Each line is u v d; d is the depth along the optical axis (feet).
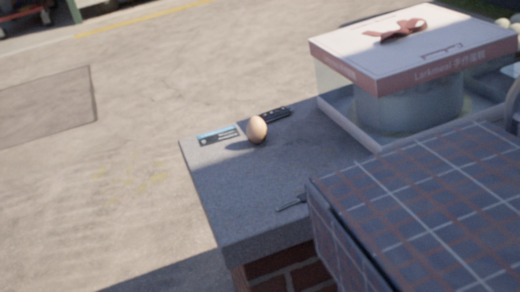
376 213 1.630
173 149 6.677
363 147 3.070
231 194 2.914
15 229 5.761
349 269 1.642
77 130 7.828
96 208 5.806
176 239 5.024
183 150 3.492
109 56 10.909
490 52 2.814
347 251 1.599
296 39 9.497
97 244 5.214
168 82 8.867
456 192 1.632
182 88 8.495
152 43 11.133
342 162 2.974
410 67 2.695
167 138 6.991
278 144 3.304
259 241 2.592
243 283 3.083
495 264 1.351
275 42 9.589
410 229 1.532
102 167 6.624
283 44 9.402
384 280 1.513
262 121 3.298
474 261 1.375
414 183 1.719
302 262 2.870
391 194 1.695
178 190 5.790
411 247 1.470
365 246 1.522
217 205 2.848
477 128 1.955
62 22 14.822
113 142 7.214
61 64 11.097
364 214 1.640
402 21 3.312
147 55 10.451
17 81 10.669
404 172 1.788
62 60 11.354
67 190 6.292
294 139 3.320
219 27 11.197
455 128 1.986
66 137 7.682
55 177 6.648
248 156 3.247
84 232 5.443
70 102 8.936
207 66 9.187
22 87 10.228
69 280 4.813
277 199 2.784
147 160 6.555
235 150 3.348
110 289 4.594
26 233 5.647
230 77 8.502
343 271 1.720
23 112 8.972
